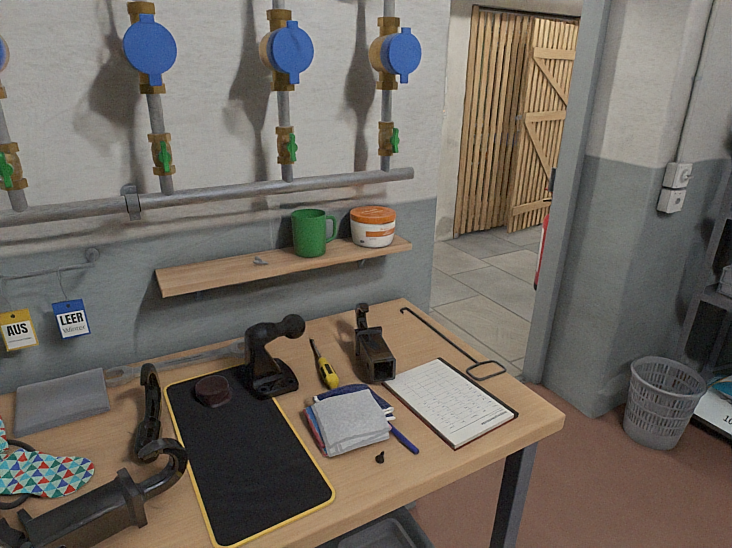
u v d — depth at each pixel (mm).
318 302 1177
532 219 4695
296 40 776
